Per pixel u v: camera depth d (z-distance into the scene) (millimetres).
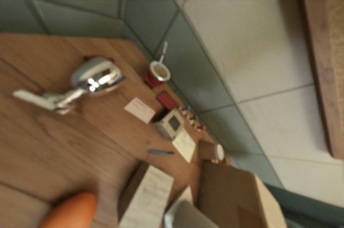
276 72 232
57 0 203
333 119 224
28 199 126
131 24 344
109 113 232
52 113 167
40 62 179
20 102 148
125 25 359
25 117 146
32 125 148
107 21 310
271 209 282
